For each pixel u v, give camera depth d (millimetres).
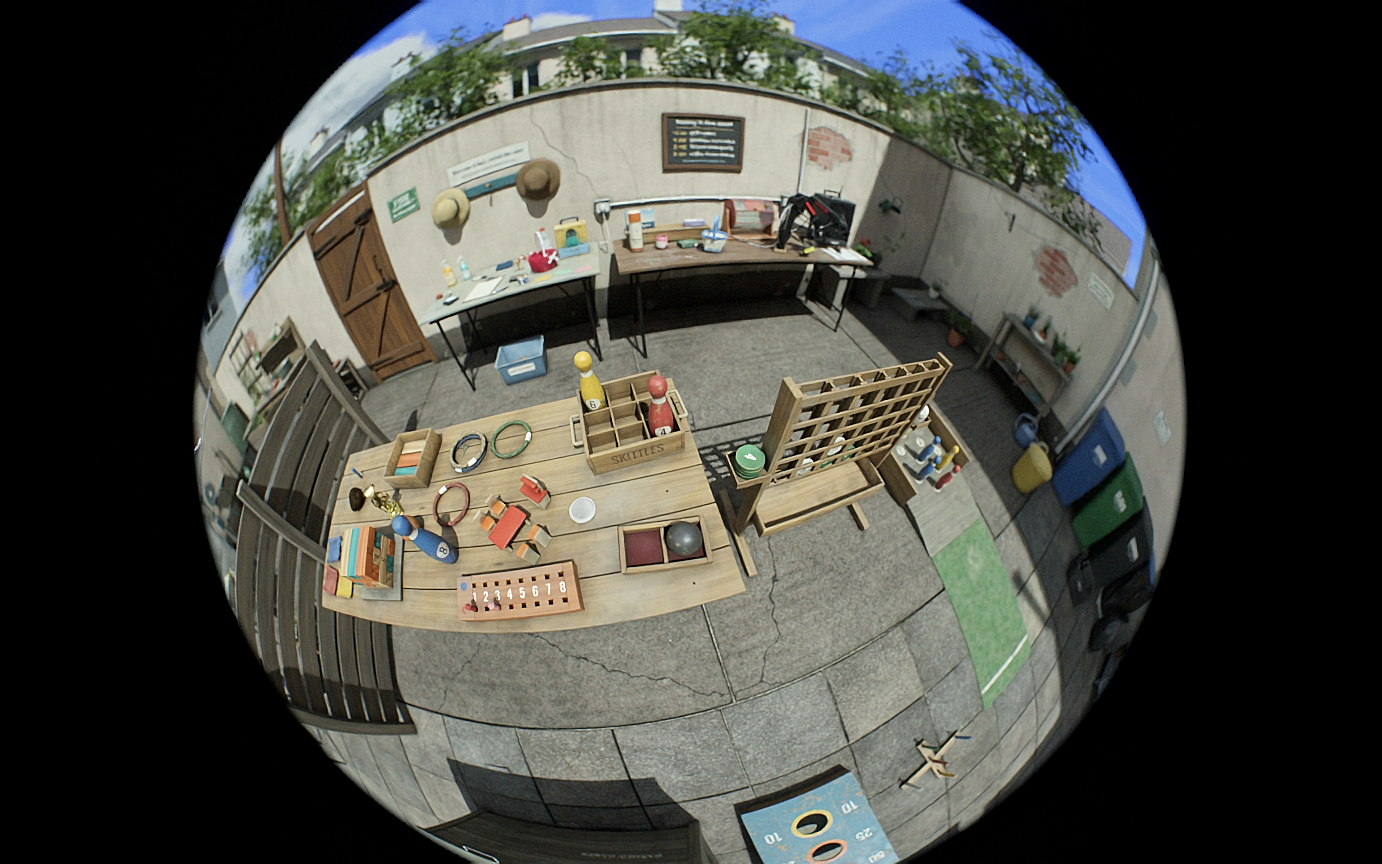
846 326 2643
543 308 2378
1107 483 709
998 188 1389
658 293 2610
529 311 2352
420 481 697
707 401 1982
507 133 1205
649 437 795
